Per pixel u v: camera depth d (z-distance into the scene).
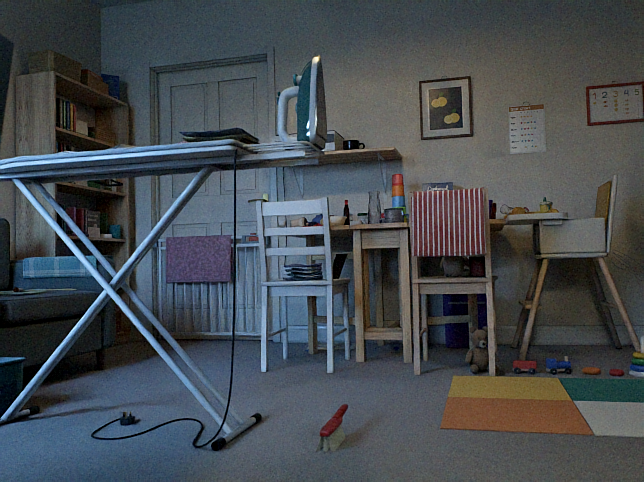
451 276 2.991
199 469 1.584
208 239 4.331
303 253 3.030
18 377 2.251
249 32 4.344
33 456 1.733
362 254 3.308
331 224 3.374
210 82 4.499
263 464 1.611
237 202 4.406
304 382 2.733
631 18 3.700
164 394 2.548
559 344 3.719
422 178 3.987
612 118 3.699
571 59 3.779
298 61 4.240
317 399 2.378
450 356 3.380
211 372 3.058
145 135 4.510
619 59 3.708
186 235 4.505
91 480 1.522
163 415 2.181
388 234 3.256
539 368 2.934
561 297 3.740
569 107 3.771
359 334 3.265
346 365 3.166
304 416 2.115
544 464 1.555
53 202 2.160
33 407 2.248
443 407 2.194
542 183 3.795
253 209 4.372
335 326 4.088
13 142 3.746
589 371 2.736
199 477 1.524
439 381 2.676
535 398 2.278
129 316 1.950
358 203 4.091
